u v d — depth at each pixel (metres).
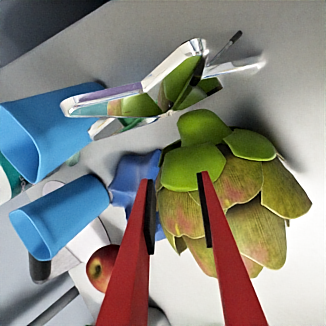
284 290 0.337
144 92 0.212
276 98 0.255
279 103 0.255
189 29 0.273
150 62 0.313
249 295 0.082
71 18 0.790
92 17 0.332
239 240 0.223
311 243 0.293
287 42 0.232
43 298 0.719
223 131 0.242
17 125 0.349
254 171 0.222
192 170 0.223
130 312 0.083
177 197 0.233
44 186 0.560
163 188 0.248
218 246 0.099
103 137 0.269
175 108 0.234
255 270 0.247
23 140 0.356
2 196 0.436
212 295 0.414
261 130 0.274
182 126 0.242
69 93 0.337
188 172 0.224
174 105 0.226
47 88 0.433
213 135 0.238
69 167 0.488
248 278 0.087
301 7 0.218
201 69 0.204
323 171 0.257
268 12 0.231
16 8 0.709
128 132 0.375
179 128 0.245
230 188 0.218
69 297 0.707
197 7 0.261
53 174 0.527
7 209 0.680
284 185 0.232
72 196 0.417
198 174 0.141
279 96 0.253
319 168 0.258
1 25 0.688
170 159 0.236
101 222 0.498
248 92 0.266
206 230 0.115
